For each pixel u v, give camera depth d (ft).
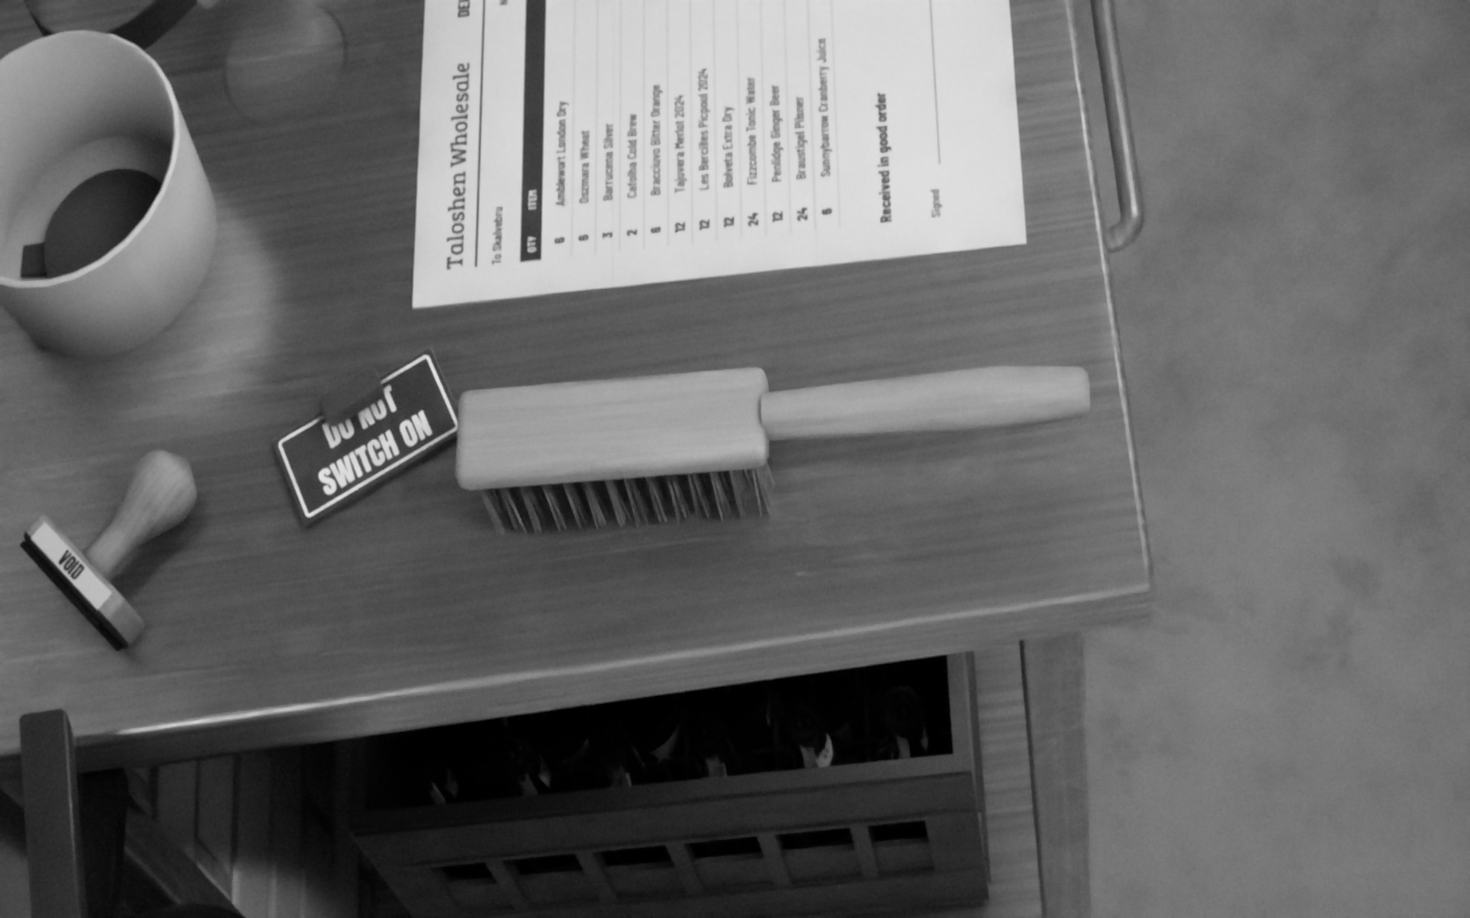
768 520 3.557
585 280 3.757
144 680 3.611
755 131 3.816
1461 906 6.139
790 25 3.884
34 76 3.854
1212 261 6.956
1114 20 4.160
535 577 3.578
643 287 3.743
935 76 3.804
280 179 3.925
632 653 3.507
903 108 3.791
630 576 3.555
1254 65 7.187
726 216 3.763
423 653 3.558
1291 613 6.509
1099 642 6.561
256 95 3.998
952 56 3.814
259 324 3.824
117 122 3.965
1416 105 7.051
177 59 4.052
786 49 3.867
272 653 3.596
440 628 3.570
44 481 3.772
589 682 3.544
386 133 3.929
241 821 5.424
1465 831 6.211
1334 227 6.938
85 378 3.834
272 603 3.628
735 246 3.740
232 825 5.402
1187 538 6.638
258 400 3.770
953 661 5.192
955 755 5.110
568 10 3.962
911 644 3.517
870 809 5.256
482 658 3.541
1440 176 6.950
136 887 4.293
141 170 3.958
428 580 3.603
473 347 3.747
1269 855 6.265
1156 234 7.017
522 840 5.336
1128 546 3.454
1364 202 6.955
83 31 3.808
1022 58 3.799
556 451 3.433
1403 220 6.914
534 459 3.433
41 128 3.929
